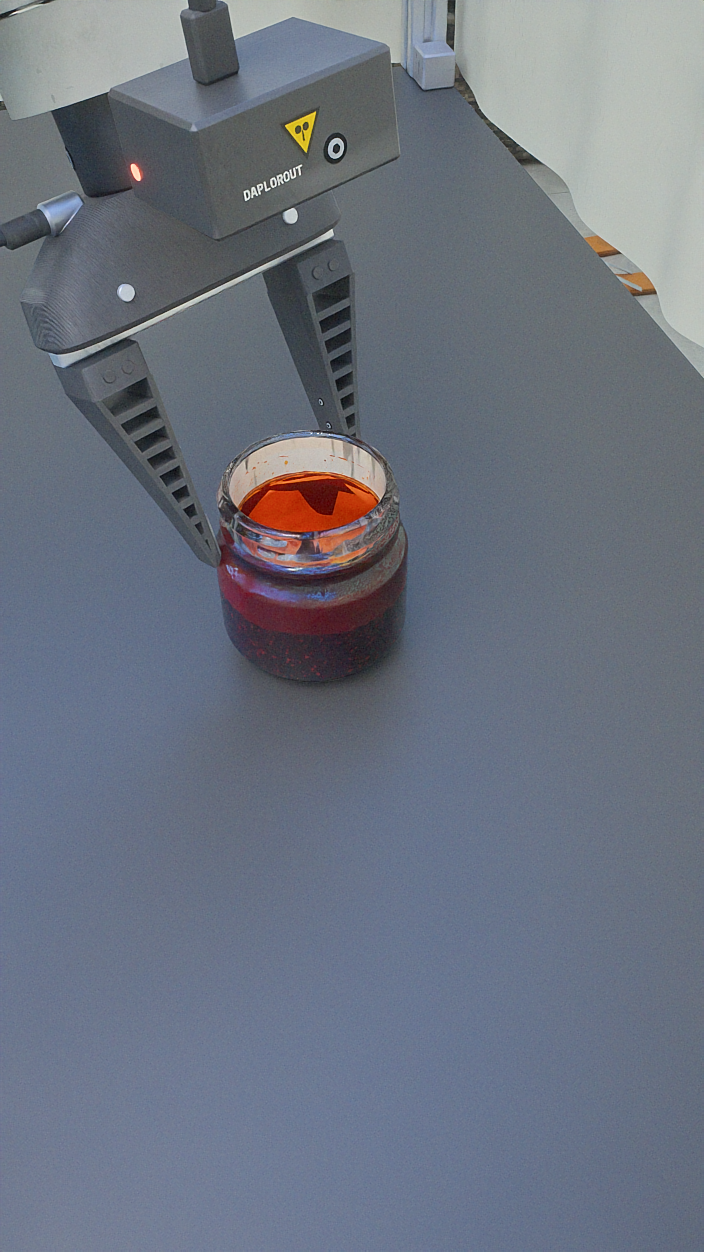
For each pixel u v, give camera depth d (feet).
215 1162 1.095
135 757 1.446
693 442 1.897
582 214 2.463
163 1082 1.151
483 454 1.883
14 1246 1.046
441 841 1.349
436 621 1.610
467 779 1.413
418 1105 1.131
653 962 1.235
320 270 1.386
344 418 1.488
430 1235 1.047
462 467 1.859
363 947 1.253
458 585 1.661
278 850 1.344
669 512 1.770
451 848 1.342
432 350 2.111
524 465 1.860
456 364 2.076
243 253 1.303
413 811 1.380
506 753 1.441
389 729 1.472
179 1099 1.139
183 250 1.262
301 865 1.329
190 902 1.297
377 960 1.242
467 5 2.945
